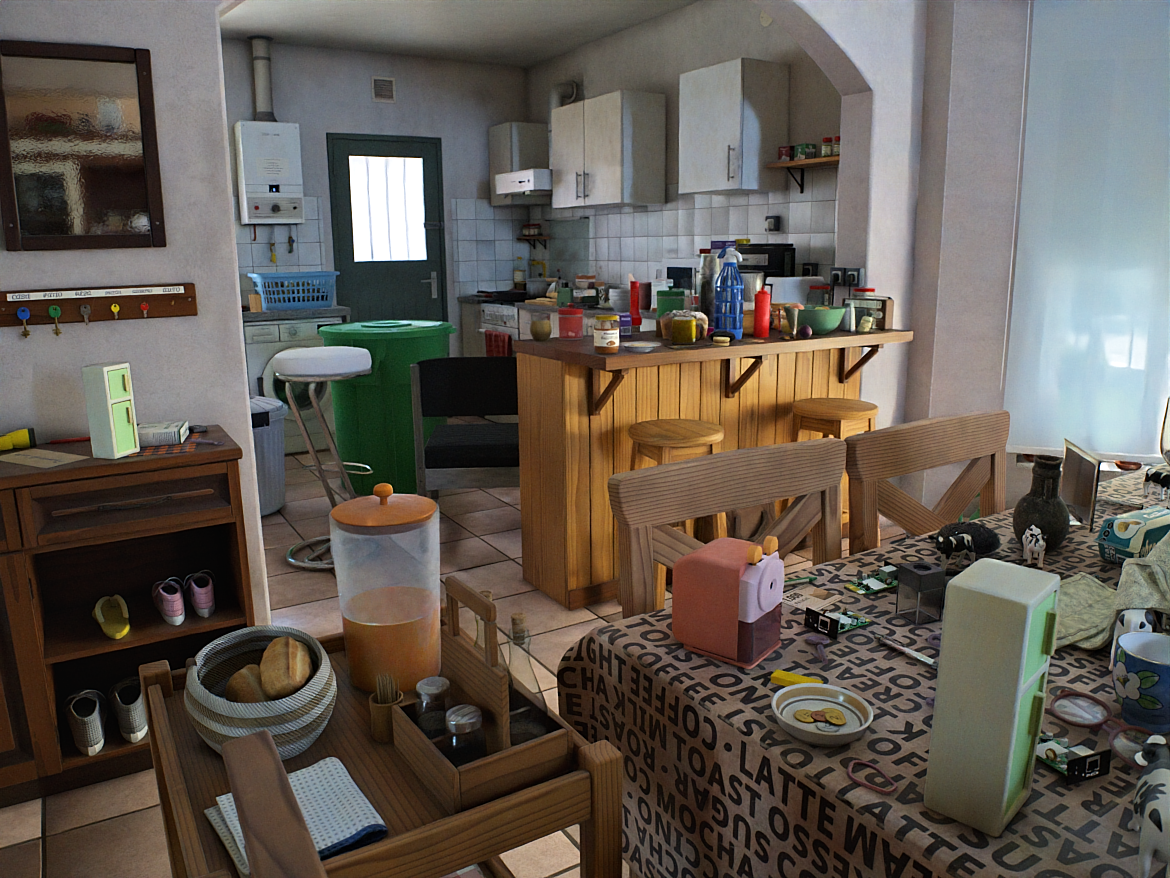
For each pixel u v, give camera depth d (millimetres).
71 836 1826
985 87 3337
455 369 3413
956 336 3570
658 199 5021
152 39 2048
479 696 844
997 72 3309
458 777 782
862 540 1505
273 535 3832
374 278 5978
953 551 1245
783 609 1138
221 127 2167
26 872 1710
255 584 2424
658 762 988
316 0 4451
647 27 5006
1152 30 3039
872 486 1501
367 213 5888
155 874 1716
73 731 1994
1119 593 976
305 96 5515
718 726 884
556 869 1740
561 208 5557
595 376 2871
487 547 3658
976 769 685
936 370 3629
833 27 3180
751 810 853
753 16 4265
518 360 3112
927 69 3465
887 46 3345
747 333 3221
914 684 935
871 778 767
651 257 5251
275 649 940
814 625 1073
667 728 964
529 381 3058
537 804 797
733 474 1349
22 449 2009
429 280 6127
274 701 853
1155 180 3134
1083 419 3400
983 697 671
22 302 1993
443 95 5992
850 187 3519
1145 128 3113
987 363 3542
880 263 3538
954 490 1652
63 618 2102
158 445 2017
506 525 3946
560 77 5895
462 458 3512
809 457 1432
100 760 1986
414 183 6022
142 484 1917
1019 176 3354
